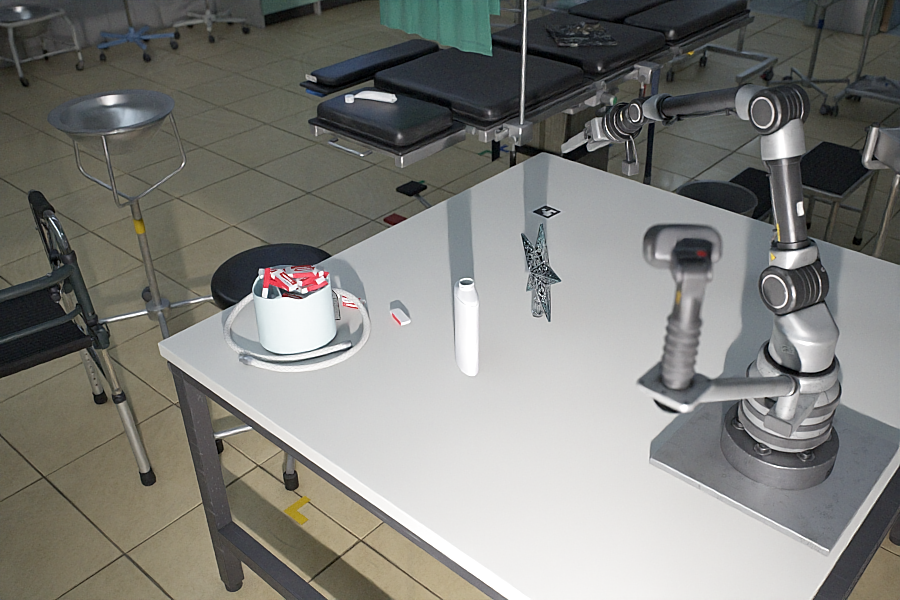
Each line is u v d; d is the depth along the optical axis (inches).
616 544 49.92
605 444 57.07
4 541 87.52
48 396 107.15
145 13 242.56
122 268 133.53
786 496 52.18
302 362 65.01
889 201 102.31
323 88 107.08
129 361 113.16
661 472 54.83
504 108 98.03
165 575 83.74
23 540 87.61
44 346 83.42
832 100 193.56
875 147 98.43
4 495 92.95
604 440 57.40
